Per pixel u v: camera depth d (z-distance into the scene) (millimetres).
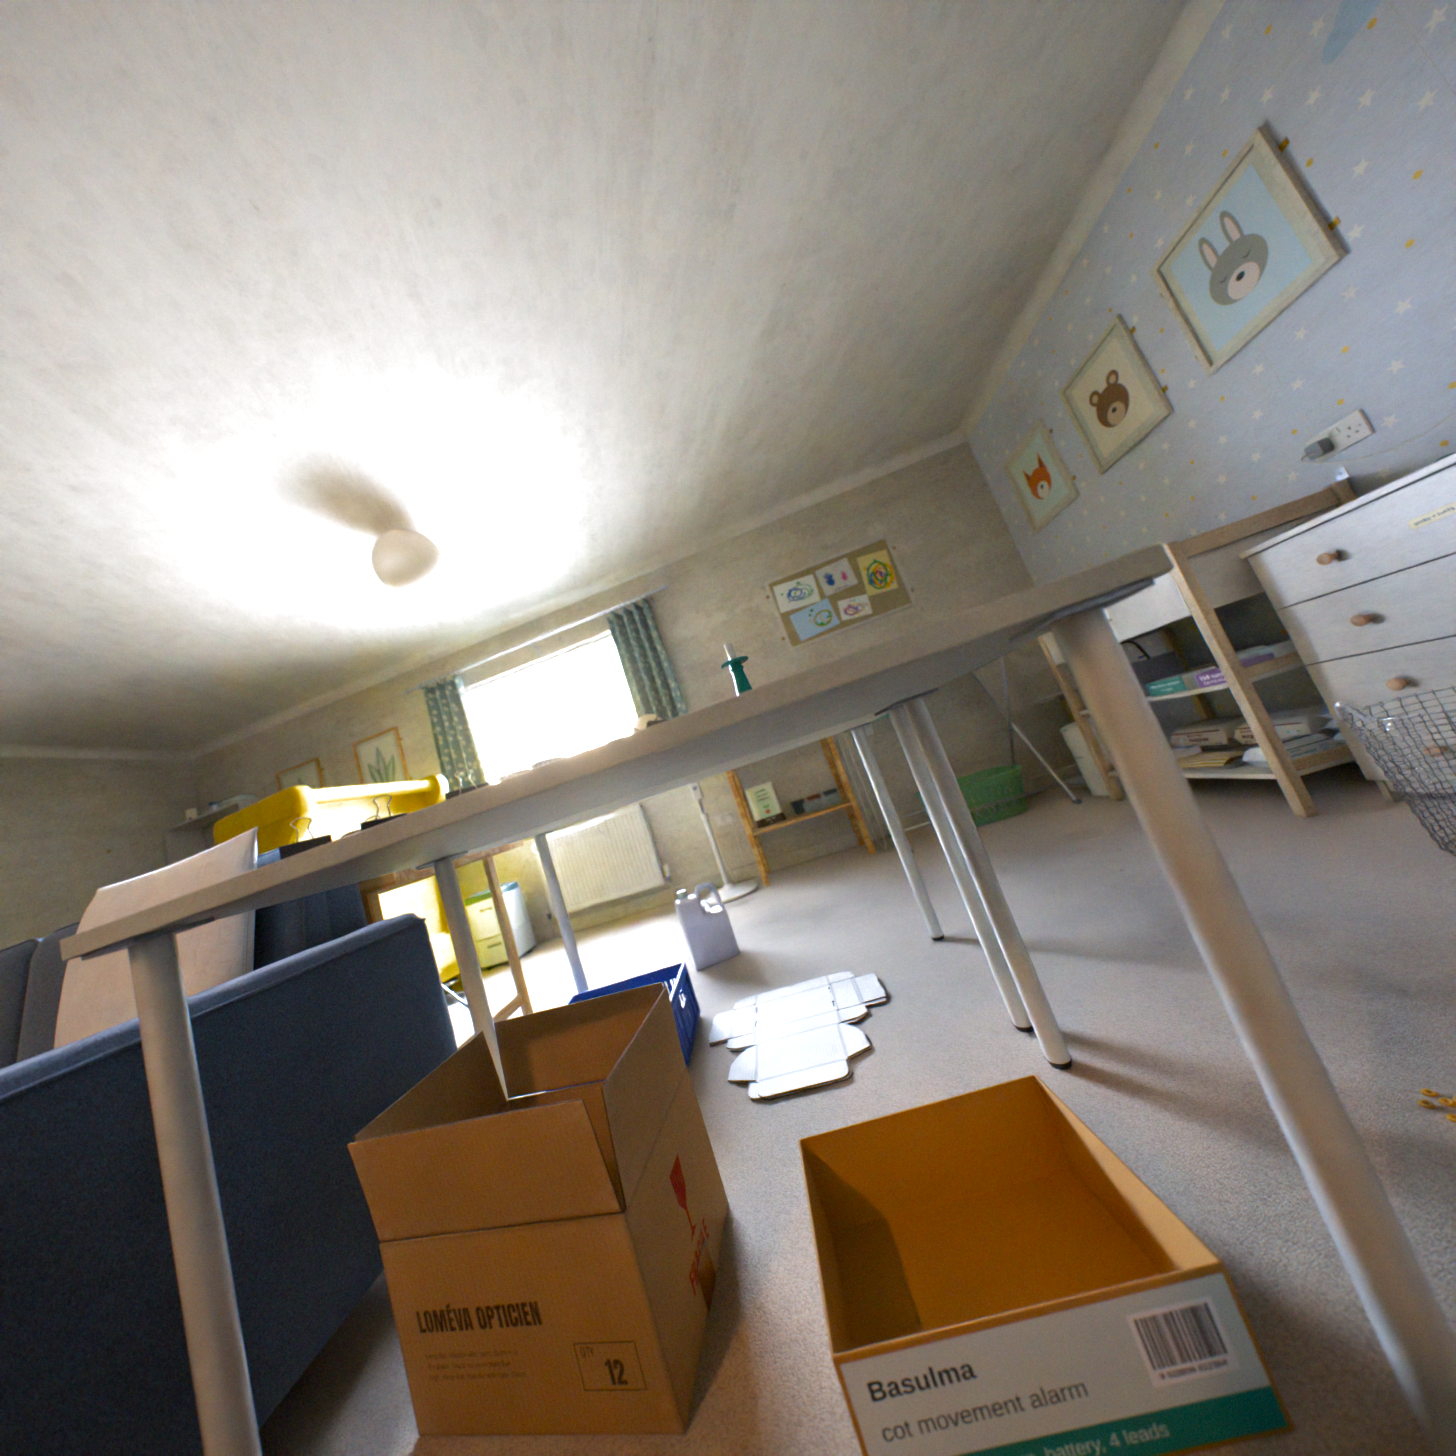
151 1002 554
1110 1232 568
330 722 4029
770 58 1275
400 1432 612
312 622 3004
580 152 1331
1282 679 1900
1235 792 1862
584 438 2298
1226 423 1782
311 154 1179
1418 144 1183
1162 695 1833
